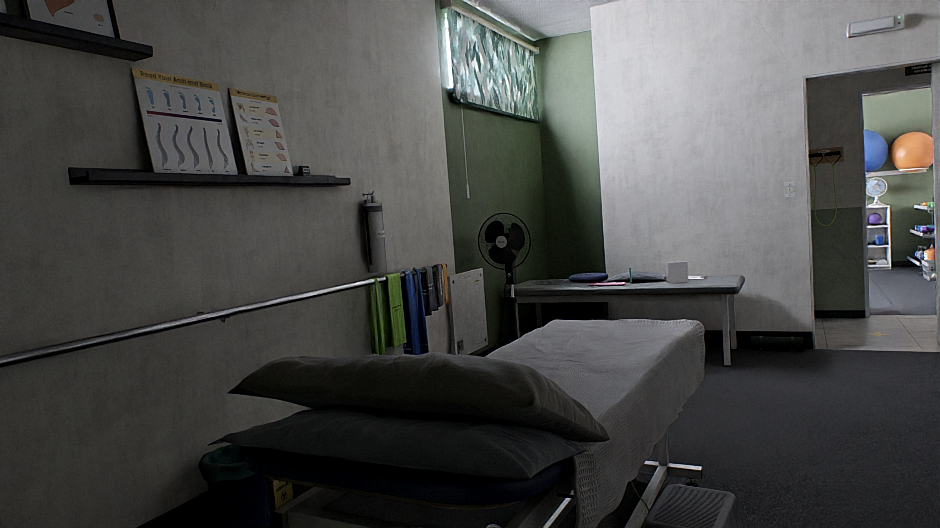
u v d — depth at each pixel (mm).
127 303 2454
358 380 1238
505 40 5688
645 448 1735
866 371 4271
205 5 2829
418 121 4399
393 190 4098
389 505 2800
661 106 5310
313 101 3444
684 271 4885
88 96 2346
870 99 9449
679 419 3614
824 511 2464
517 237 4758
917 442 3048
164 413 2579
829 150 5962
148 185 2551
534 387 1087
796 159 4911
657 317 5491
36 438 2147
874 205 9340
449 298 4632
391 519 2667
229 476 2522
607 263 5638
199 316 2557
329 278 3512
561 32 6224
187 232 2706
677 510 2056
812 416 3503
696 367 2541
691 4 5133
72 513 2244
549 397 1138
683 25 5175
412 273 3965
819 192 6046
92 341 2165
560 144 6402
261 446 1206
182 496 2641
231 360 2891
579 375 1951
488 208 5348
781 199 4983
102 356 2359
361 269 3771
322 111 3507
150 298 2541
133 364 2467
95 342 2173
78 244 2295
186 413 2671
